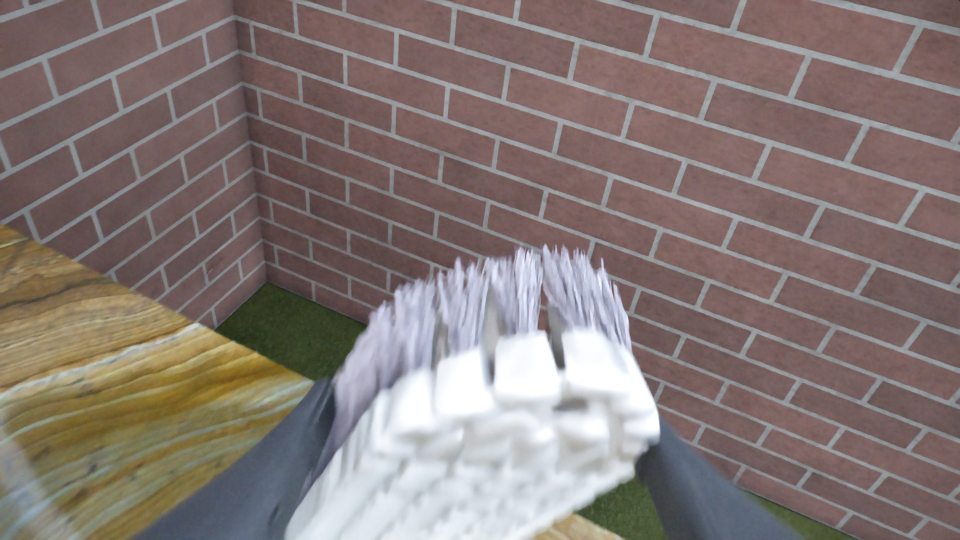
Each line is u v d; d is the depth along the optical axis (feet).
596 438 0.452
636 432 0.450
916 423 3.754
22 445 1.438
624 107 3.448
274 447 0.440
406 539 0.603
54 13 3.144
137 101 3.761
